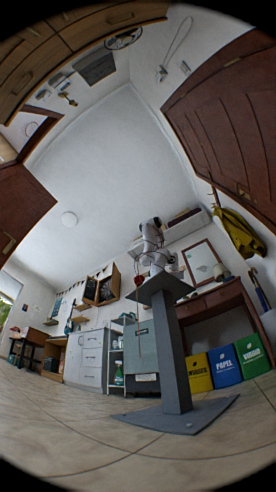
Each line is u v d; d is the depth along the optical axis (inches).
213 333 46.95
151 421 11.37
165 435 7.15
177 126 43.73
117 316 80.98
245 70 5.25
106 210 95.31
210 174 47.55
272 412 3.88
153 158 74.14
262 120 10.87
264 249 31.45
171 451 3.83
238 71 6.27
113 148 68.75
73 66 14.67
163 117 48.90
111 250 119.69
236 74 7.06
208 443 3.80
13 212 40.27
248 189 28.19
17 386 16.72
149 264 43.71
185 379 18.69
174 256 55.10
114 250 119.89
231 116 16.47
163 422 10.58
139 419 12.44
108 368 44.69
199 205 95.59
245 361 25.95
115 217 99.47
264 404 6.40
